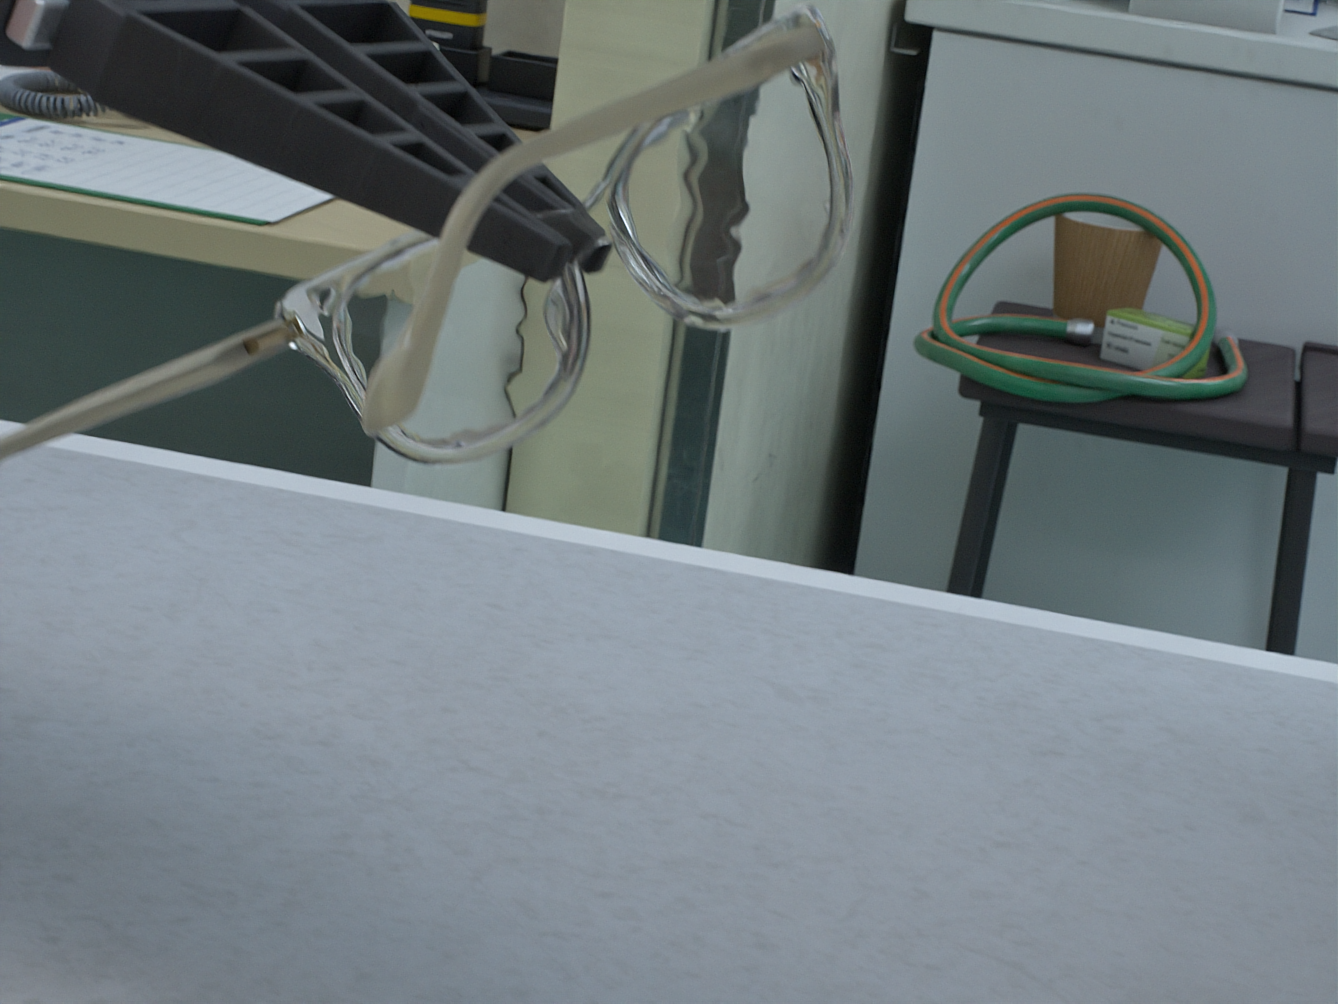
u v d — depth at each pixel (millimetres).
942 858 930
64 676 982
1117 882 929
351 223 2350
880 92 3363
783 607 1138
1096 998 849
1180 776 1022
